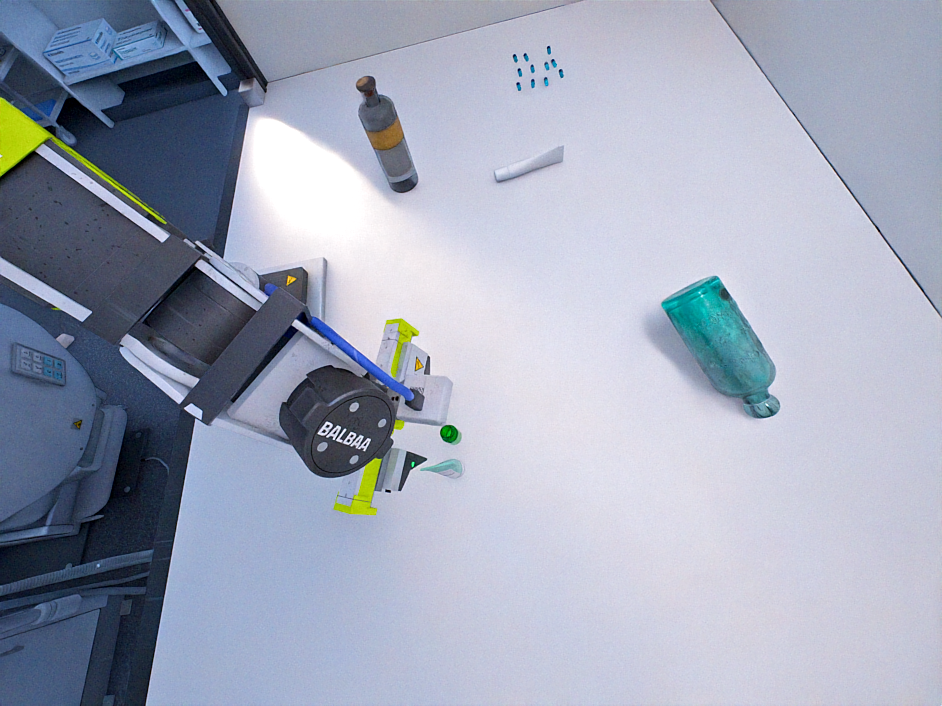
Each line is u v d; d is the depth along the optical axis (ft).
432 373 1.598
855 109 1.529
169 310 0.626
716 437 1.325
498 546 1.305
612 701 1.101
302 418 0.614
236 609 1.365
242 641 1.321
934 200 1.320
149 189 7.026
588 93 2.099
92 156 7.777
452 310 1.702
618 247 1.687
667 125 1.915
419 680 1.195
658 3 2.303
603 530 1.272
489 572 1.279
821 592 1.119
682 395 1.398
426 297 1.752
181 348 0.618
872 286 1.438
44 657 3.410
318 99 2.496
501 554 1.294
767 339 1.426
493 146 2.061
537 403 1.475
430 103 2.291
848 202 1.589
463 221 1.891
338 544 1.394
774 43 1.853
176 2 6.608
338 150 2.262
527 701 1.132
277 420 0.714
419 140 2.178
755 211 1.644
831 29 1.570
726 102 1.910
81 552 4.443
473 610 1.244
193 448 1.646
